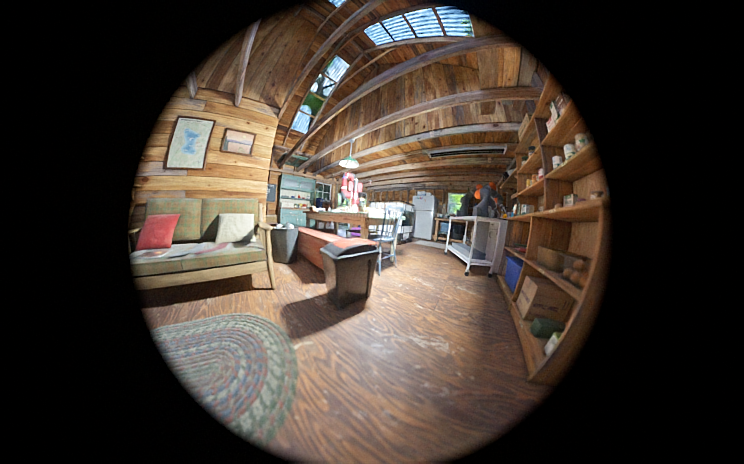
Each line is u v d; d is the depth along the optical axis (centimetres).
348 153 291.6
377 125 162.4
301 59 106.3
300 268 152.0
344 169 399.4
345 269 84.9
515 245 114.7
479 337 56.8
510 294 83.1
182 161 53.6
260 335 50.4
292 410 21.0
